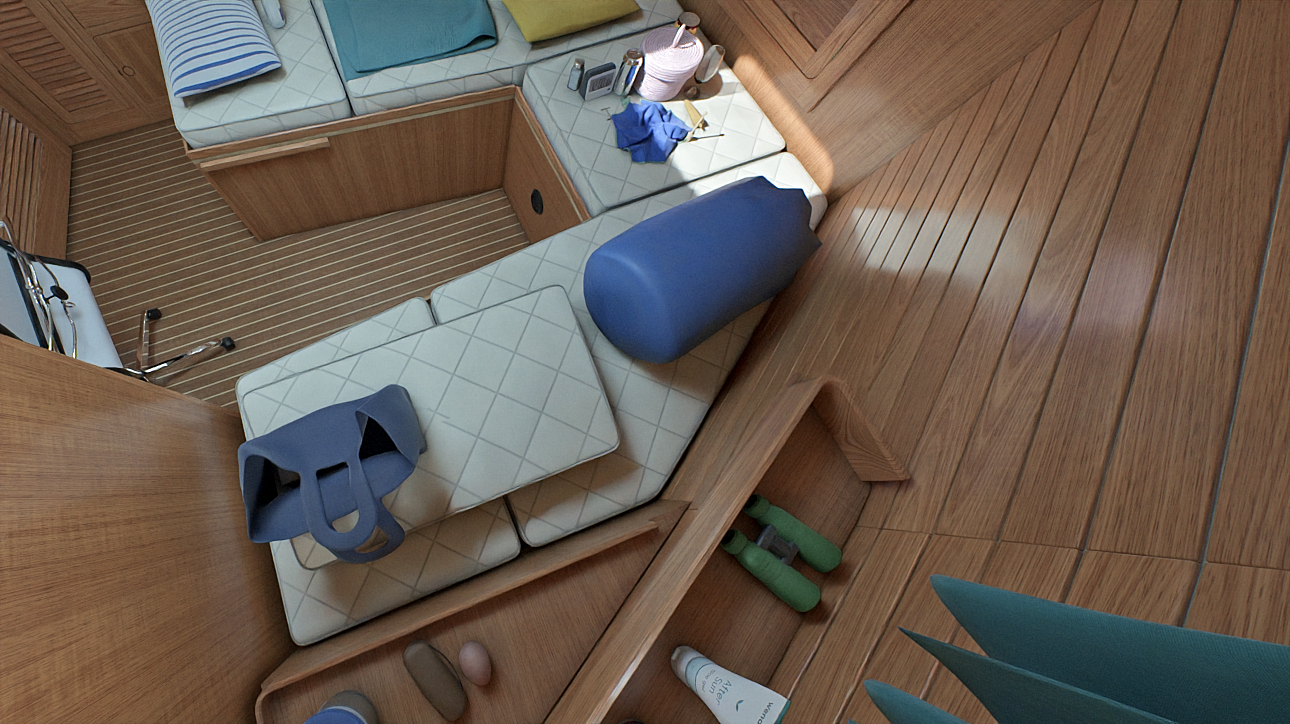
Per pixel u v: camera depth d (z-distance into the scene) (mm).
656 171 1331
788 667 468
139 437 764
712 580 501
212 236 1972
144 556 679
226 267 1924
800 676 451
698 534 491
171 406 890
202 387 1756
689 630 486
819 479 536
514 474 936
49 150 1965
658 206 1294
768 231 931
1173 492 308
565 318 1048
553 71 1456
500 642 839
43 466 567
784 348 989
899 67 1054
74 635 528
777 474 538
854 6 1086
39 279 1231
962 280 625
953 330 581
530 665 827
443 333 1036
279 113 1411
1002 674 233
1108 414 371
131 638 604
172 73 1328
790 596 467
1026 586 344
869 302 801
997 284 564
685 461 1078
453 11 1510
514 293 1204
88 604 560
